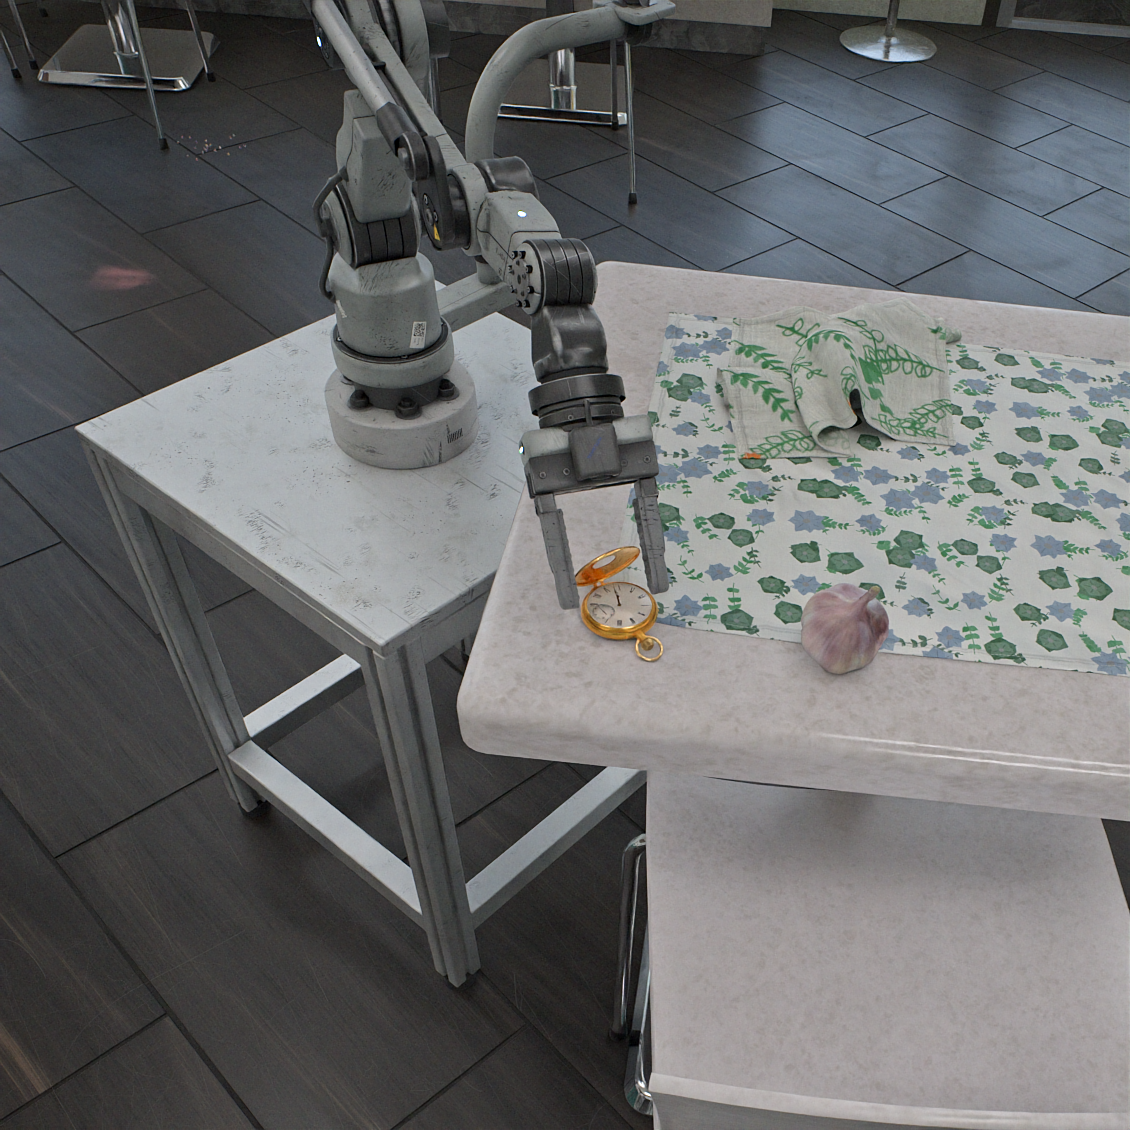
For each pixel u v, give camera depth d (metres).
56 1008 1.351
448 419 1.075
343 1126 1.285
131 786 1.567
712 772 0.690
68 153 2.769
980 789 0.683
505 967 1.429
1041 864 1.011
